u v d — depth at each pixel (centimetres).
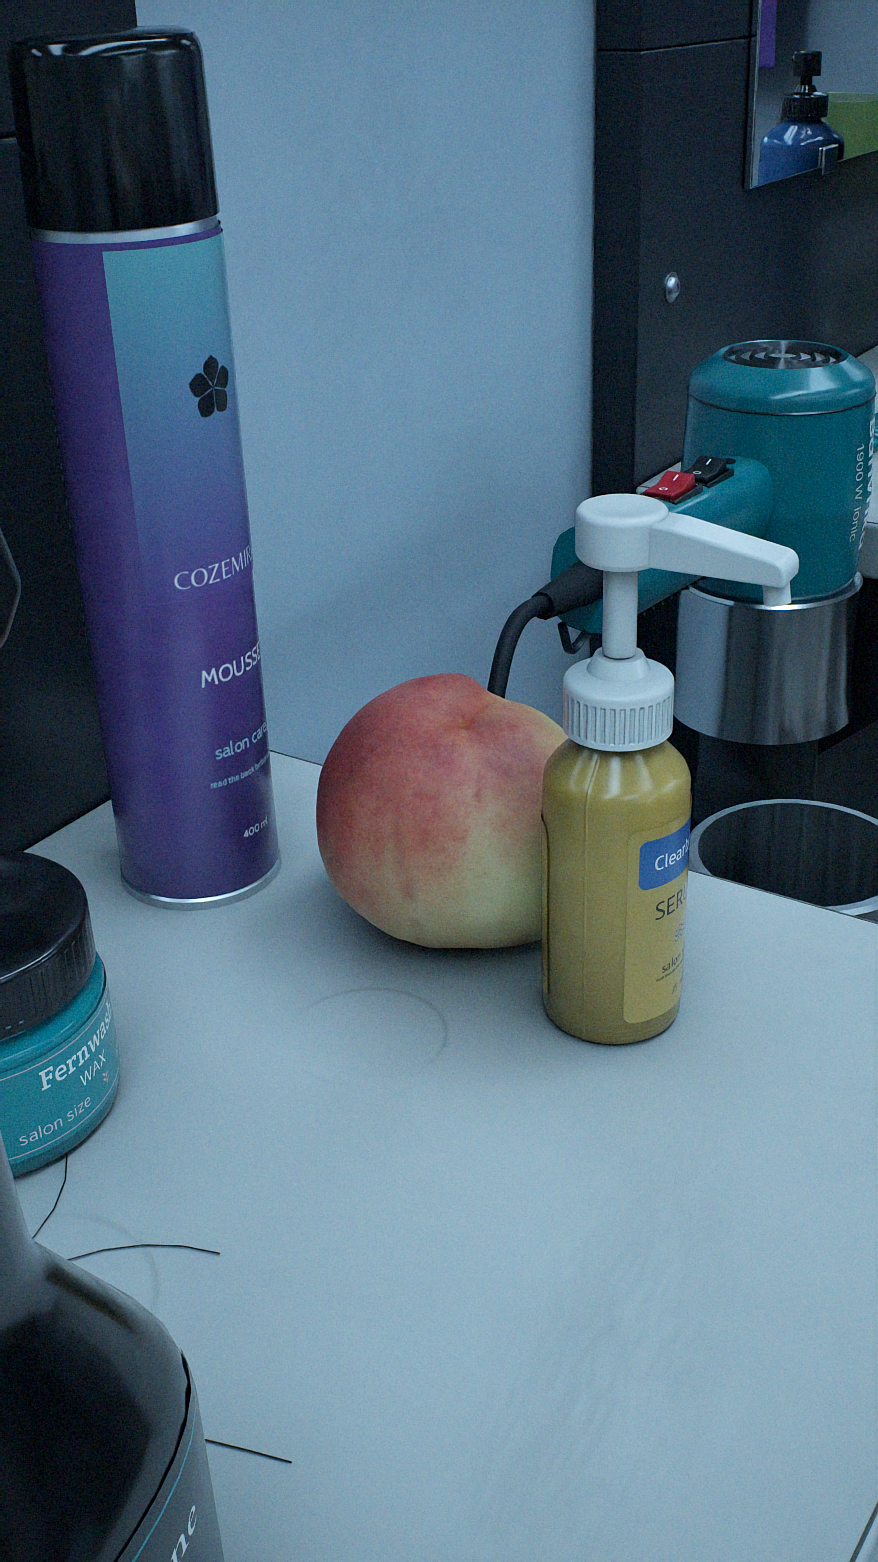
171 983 45.1
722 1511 29.2
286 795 55.0
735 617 74.3
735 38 83.6
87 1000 38.1
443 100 67.2
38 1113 37.2
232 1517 29.4
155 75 37.9
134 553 43.1
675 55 78.1
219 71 55.4
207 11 54.2
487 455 77.2
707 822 55.4
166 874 48.1
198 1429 23.3
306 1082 40.9
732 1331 33.0
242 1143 38.9
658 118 78.1
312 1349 33.0
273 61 57.7
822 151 95.6
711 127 83.3
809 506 71.0
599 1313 33.6
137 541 42.9
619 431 84.5
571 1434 30.8
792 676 75.1
